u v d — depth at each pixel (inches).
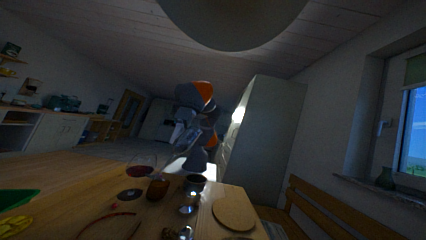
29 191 24.07
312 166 33.80
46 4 46.22
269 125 44.98
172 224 14.30
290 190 36.77
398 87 25.33
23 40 61.60
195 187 20.45
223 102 147.43
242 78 74.99
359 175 26.43
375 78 29.33
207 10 13.38
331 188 27.34
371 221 19.10
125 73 110.56
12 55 57.20
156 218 14.70
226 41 15.58
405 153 22.87
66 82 83.47
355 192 23.13
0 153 55.20
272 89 46.66
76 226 11.88
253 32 13.85
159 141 173.34
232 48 15.85
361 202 21.87
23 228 10.58
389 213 18.49
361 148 27.15
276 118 45.41
